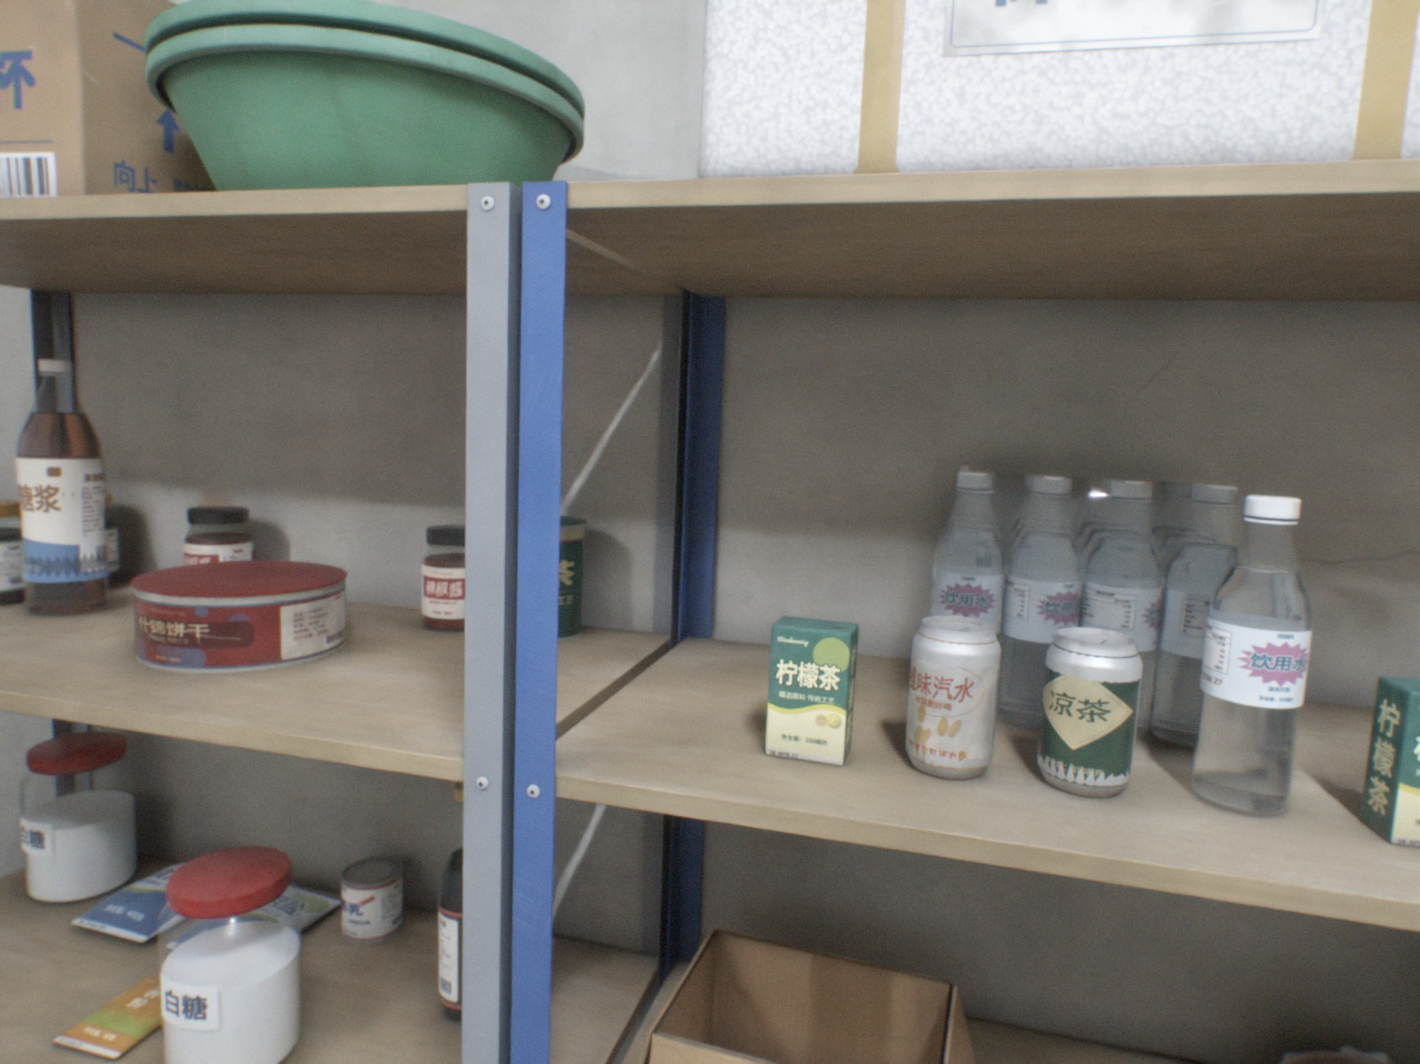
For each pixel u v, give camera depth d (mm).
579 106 878
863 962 928
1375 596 917
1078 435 972
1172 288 854
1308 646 634
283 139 747
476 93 766
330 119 737
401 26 711
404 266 910
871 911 1089
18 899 1230
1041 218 591
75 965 1094
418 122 754
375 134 748
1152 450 955
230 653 881
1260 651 629
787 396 1048
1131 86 562
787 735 716
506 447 648
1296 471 923
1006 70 577
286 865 955
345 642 1009
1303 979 974
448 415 1163
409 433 1180
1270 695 630
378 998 1055
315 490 1226
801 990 949
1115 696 649
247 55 716
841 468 1041
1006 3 572
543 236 623
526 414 641
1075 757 660
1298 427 918
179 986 887
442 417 1165
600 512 1123
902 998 914
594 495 1123
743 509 1076
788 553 1068
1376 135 536
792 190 580
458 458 1166
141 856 1357
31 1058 939
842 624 722
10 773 1427
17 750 1418
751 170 619
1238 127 552
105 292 1262
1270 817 644
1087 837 601
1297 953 972
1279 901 552
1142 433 956
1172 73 556
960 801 650
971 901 1057
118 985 1060
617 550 1123
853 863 1089
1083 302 957
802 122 608
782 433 1054
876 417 1025
